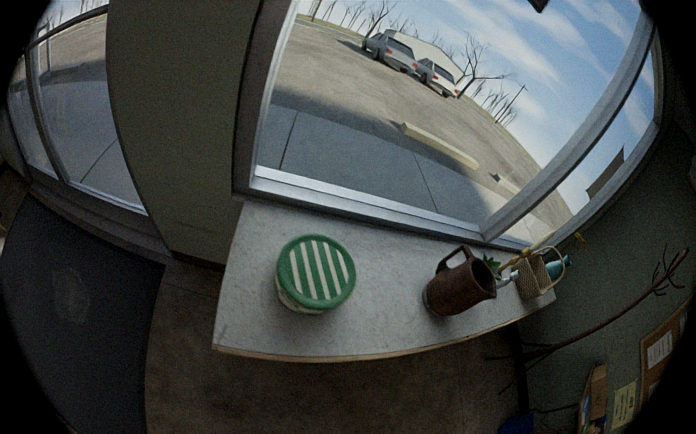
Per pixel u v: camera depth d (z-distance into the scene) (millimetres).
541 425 465
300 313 373
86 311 335
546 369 794
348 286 377
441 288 459
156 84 239
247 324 325
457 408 766
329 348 356
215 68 252
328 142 1930
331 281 370
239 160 420
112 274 536
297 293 331
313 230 525
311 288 346
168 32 175
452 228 737
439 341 449
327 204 558
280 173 558
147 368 407
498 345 1186
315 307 326
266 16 212
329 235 535
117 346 368
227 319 313
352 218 600
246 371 634
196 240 653
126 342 412
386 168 2054
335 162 1773
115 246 615
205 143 362
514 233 2637
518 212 661
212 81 269
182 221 561
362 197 632
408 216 667
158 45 185
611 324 433
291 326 358
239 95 311
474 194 2699
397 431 621
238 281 369
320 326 381
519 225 2982
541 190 571
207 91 280
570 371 578
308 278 356
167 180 423
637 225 423
